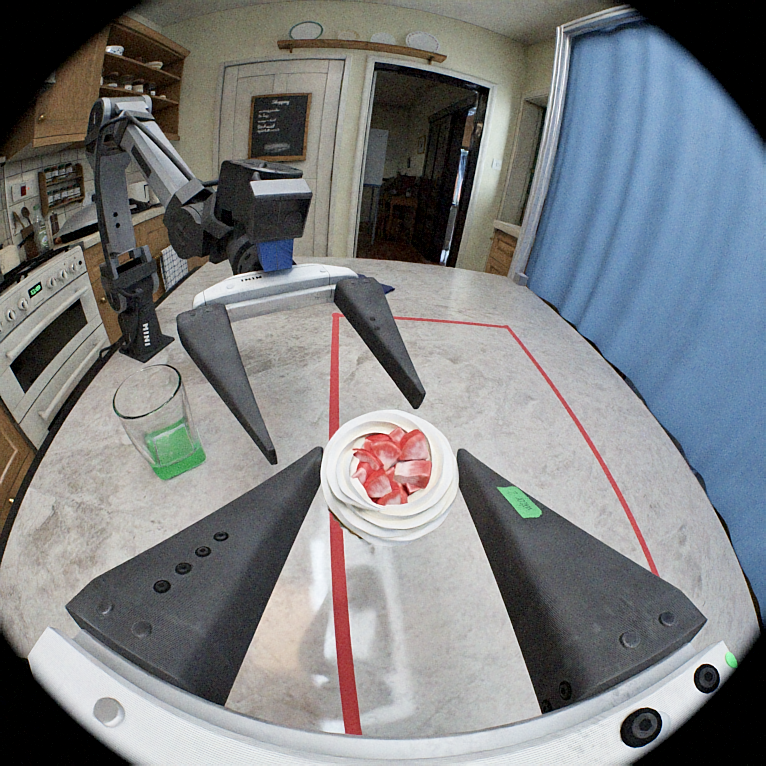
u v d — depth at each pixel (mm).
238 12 721
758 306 196
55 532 162
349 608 201
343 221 2112
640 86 255
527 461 344
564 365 545
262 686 134
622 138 395
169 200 221
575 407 442
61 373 624
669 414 416
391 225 4591
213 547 60
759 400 208
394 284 745
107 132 161
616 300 574
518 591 56
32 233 518
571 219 681
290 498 93
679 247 358
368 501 116
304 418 362
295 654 162
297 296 221
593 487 315
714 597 148
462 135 2568
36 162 410
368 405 393
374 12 926
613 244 534
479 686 147
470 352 528
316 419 363
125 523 208
